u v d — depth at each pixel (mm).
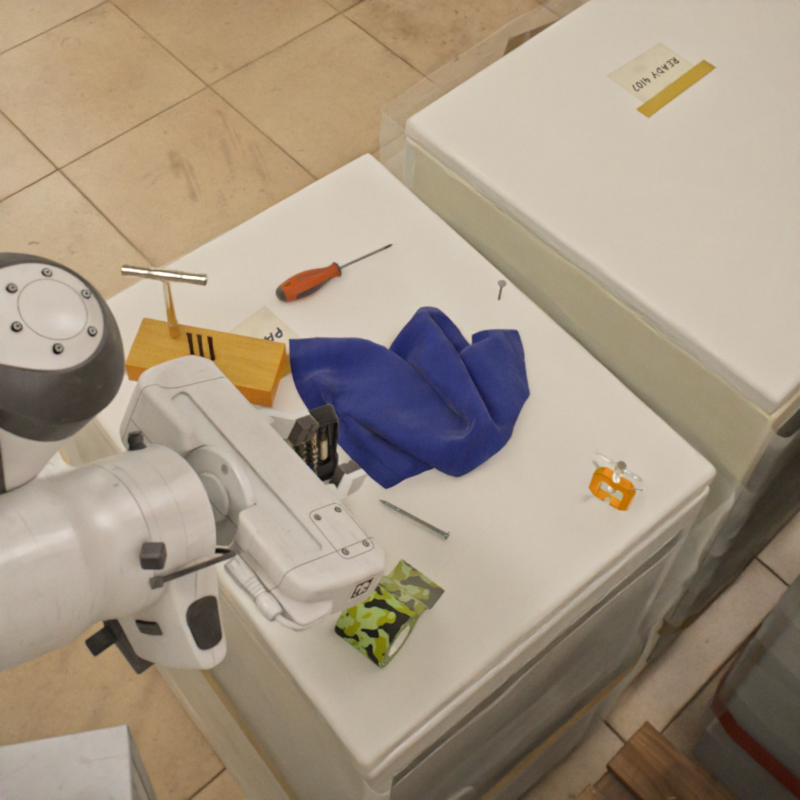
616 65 1544
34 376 569
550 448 1186
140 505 652
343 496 771
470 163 1426
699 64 1547
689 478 1168
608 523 1135
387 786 1078
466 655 1051
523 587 1092
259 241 1347
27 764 991
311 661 1044
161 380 773
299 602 693
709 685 1884
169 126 2649
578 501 1149
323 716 1020
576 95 1506
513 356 1235
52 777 985
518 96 1502
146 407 756
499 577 1098
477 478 1162
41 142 2609
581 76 1529
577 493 1155
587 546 1120
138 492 658
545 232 1372
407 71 2783
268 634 1059
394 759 1028
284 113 2684
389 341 1264
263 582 695
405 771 1078
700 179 1418
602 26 1593
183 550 665
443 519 1134
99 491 651
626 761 1691
